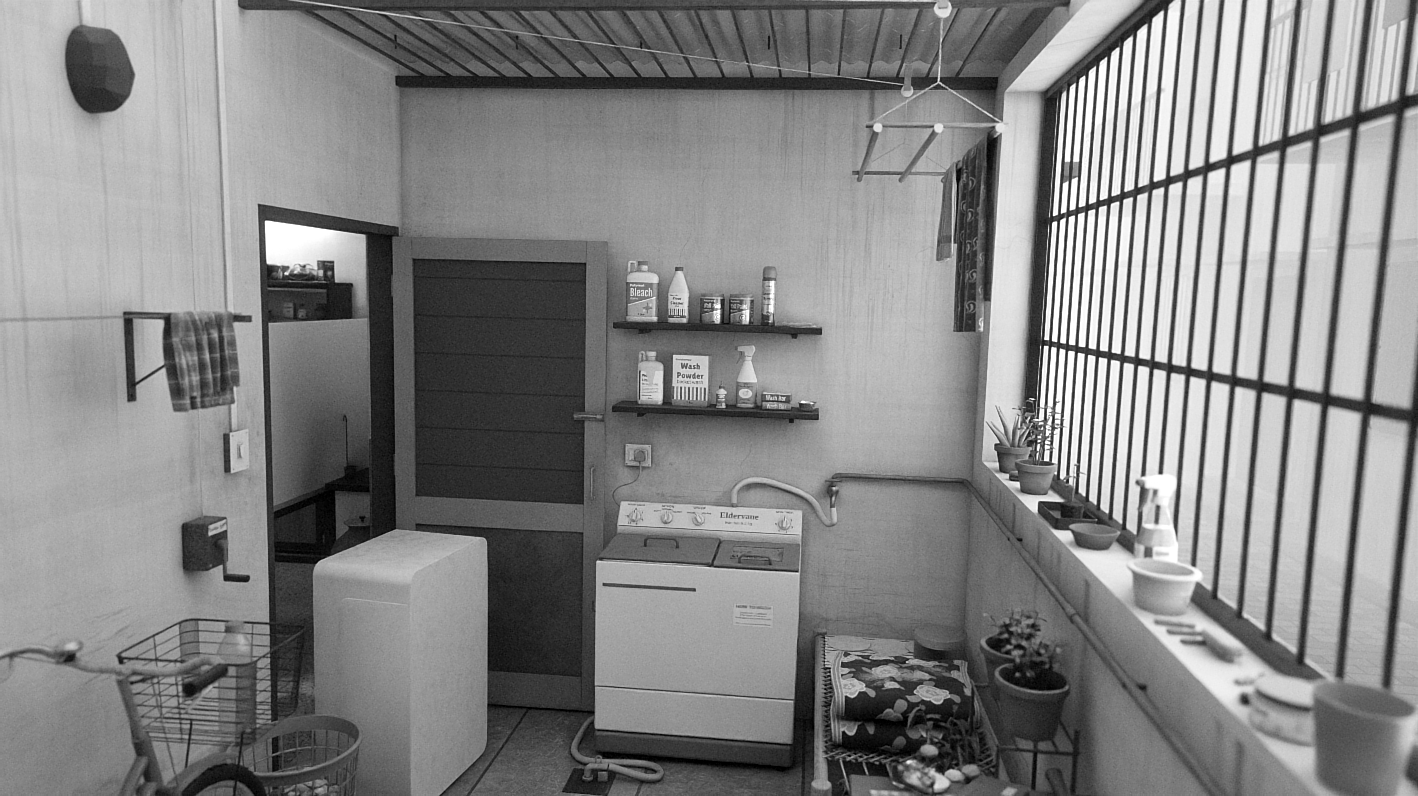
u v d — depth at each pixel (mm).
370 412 4067
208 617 2813
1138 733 1851
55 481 2234
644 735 3605
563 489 3942
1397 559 1325
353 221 3581
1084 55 2948
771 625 3498
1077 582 2296
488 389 3931
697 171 3829
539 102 3870
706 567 3505
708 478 3965
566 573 3976
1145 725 1815
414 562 3198
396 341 3936
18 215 2108
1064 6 2626
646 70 3808
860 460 3885
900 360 3822
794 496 3932
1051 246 3518
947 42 3669
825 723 3079
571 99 3854
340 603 3146
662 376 3824
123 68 2259
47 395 2201
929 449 3849
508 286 3873
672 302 3782
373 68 3697
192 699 2759
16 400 2119
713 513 3896
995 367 3589
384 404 4014
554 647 4018
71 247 2255
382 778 3175
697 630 3532
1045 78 3258
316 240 6312
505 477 3965
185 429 2676
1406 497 1315
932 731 2873
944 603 3912
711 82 3746
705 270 3870
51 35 2182
